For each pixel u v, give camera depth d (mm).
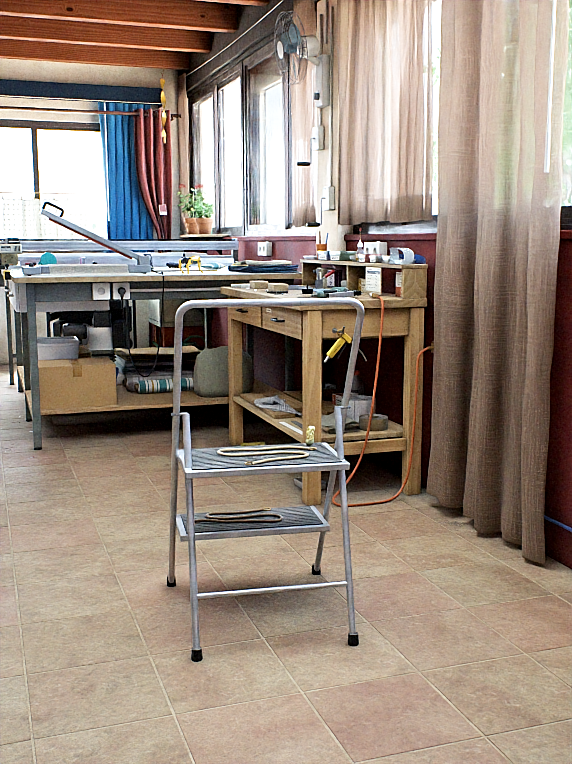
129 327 7529
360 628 2451
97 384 4716
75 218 7689
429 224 3748
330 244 4576
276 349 5673
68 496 3724
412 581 2787
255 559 2982
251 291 4114
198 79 7139
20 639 2394
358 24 4131
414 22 3585
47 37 6341
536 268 2773
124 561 2967
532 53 2766
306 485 3575
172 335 7307
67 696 2092
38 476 4043
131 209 7809
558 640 2378
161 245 6068
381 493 3756
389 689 2119
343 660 2265
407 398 3675
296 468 2343
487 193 2968
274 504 3602
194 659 2259
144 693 2104
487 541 3156
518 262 2909
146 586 2752
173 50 6710
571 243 2801
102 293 4523
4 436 4873
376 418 3772
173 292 4669
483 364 3068
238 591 2309
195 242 6141
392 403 4093
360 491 3786
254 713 2014
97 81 7619
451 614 2542
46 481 3958
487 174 2957
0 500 3671
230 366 4585
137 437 4839
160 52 7304
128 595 2683
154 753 1859
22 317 5177
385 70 3878
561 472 2912
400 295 3689
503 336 3050
